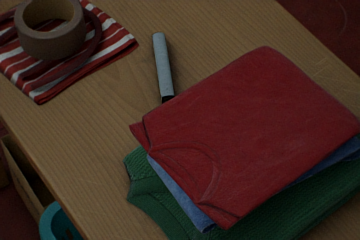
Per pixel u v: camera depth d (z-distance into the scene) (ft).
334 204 3.619
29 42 4.106
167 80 4.020
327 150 3.413
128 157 3.761
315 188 3.531
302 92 3.631
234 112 3.579
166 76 4.035
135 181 3.722
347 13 7.893
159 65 4.083
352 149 3.488
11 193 6.784
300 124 3.517
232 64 3.716
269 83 3.662
